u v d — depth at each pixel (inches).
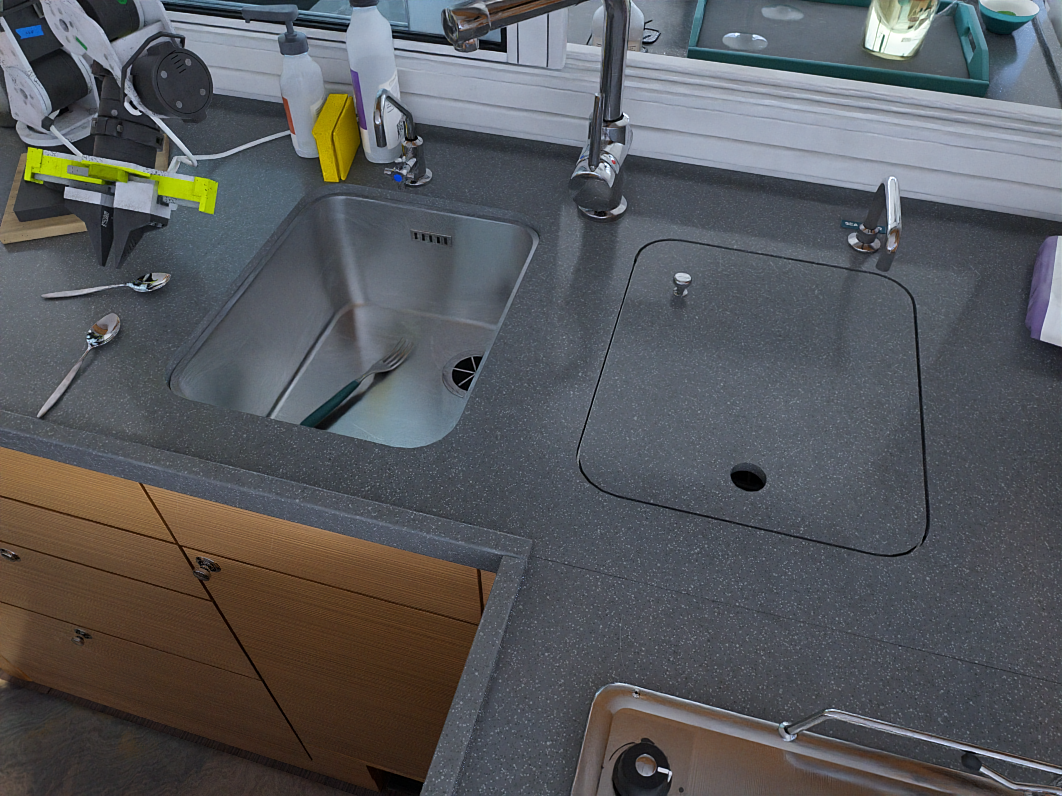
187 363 31.73
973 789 20.37
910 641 23.44
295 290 38.85
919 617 23.95
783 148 38.25
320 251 40.54
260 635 37.53
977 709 22.09
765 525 26.18
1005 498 26.87
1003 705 22.16
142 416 29.16
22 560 39.24
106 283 34.18
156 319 32.66
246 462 27.78
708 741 21.25
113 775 54.56
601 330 32.31
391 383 40.14
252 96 44.96
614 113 33.83
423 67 40.39
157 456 27.19
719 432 28.82
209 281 34.28
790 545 25.63
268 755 55.24
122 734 56.42
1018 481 27.34
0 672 59.63
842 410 29.54
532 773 20.96
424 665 34.60
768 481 27.37
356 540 27.81
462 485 27.16
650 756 19.94
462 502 26.70
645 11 53.08
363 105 38.12
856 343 31.93
